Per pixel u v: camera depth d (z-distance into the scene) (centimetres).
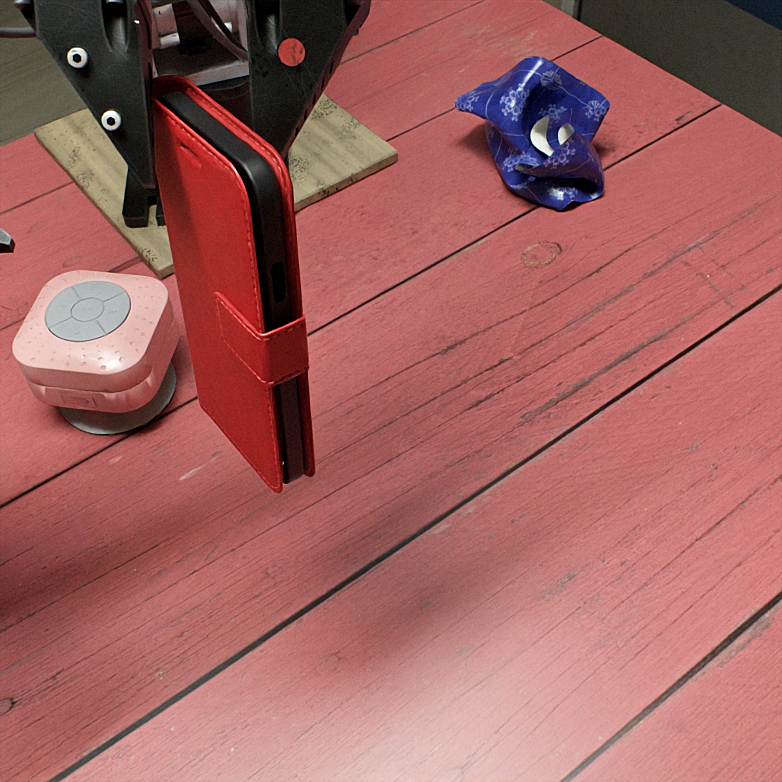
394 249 75.1
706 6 204.2
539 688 52.5
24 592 57.3
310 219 77.6
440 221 76.9
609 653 53.6
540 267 73.2
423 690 52.6
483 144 83.1
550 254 74.1
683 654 53.4
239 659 54.1
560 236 75.3
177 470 62.5
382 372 67.1
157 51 76.1
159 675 53.7
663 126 83.8
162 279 73.8
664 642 53.9
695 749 50.1
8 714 52.6
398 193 79.3
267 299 33.3
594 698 52.0
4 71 236.2
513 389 65.8
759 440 62.4
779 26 192.0
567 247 74.5
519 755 50.2
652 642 53.9
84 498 61.3
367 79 89.9
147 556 58.5
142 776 50.2
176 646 54.8
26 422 65.4
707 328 68.7
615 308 70.3
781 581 56.0
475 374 66.7
